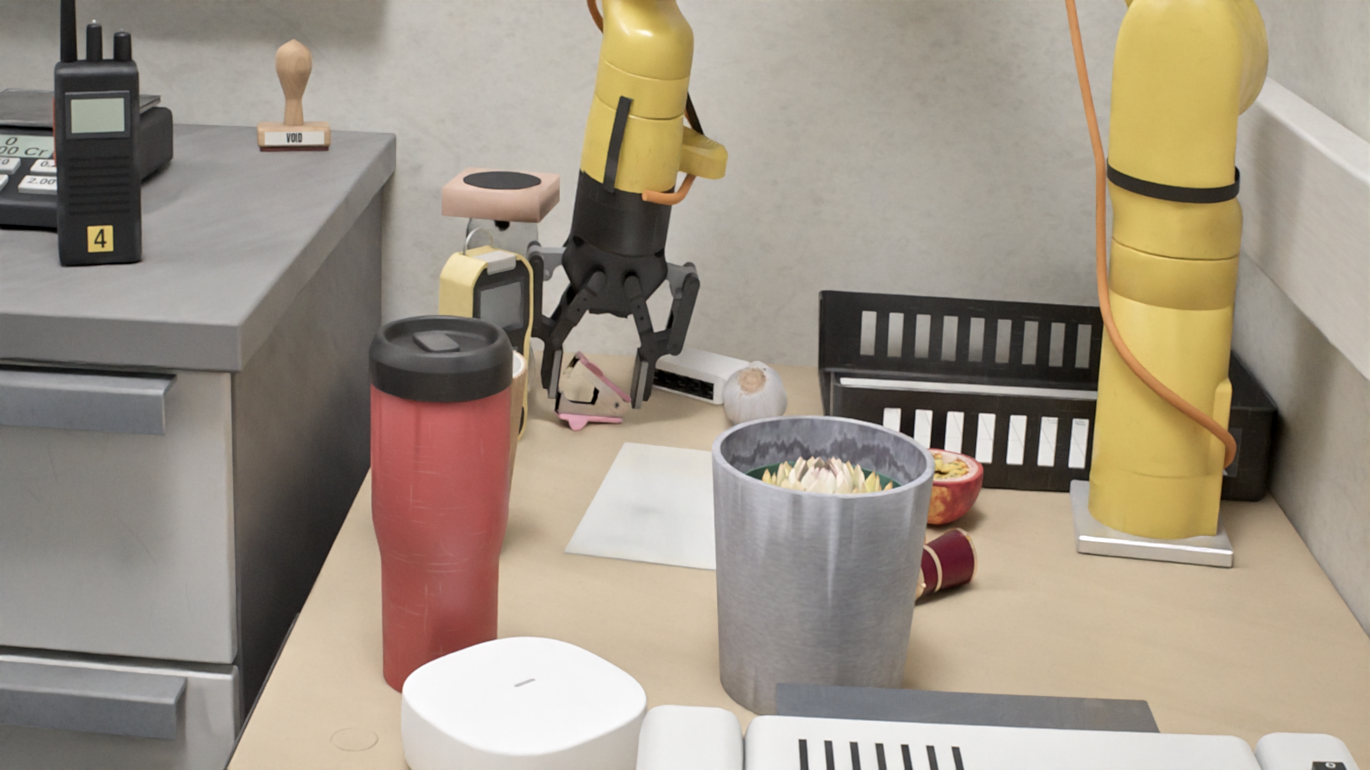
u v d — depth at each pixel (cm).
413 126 168.2
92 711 118.2
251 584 124.7
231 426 118.6
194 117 168.2
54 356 114.5
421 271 171.3
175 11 166.0
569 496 140.2
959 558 126.8
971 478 136.6
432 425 105.0
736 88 167.1
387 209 170.0
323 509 148.5
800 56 166.4
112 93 121.1
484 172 156.8
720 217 169.8
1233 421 144.2
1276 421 148.7
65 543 119.0
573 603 123.2
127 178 122.8
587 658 105.9
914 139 168.0
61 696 118.0
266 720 106.2
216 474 117.8
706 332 172.3
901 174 168.7
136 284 120.1
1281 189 134.0
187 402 116.7
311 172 151.9
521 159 168.8
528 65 166.9
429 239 170.6
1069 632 122.9
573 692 101.4
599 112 143.7
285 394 133.2
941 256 170.4
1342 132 130.5
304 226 135.8
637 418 156.8
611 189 144.0
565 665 104.4
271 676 111.2
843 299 168.3
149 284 120.3
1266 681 117.4
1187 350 131.7
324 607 120.3
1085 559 134.3
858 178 168.9
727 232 170.1
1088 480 145.7
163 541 118.8
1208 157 128.1
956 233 169.9
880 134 167.9
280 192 145.1
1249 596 129.5
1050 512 142.3
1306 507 140.1
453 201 151.4
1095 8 165.1
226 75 167.3
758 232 170.1
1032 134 167.7
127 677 120.2
